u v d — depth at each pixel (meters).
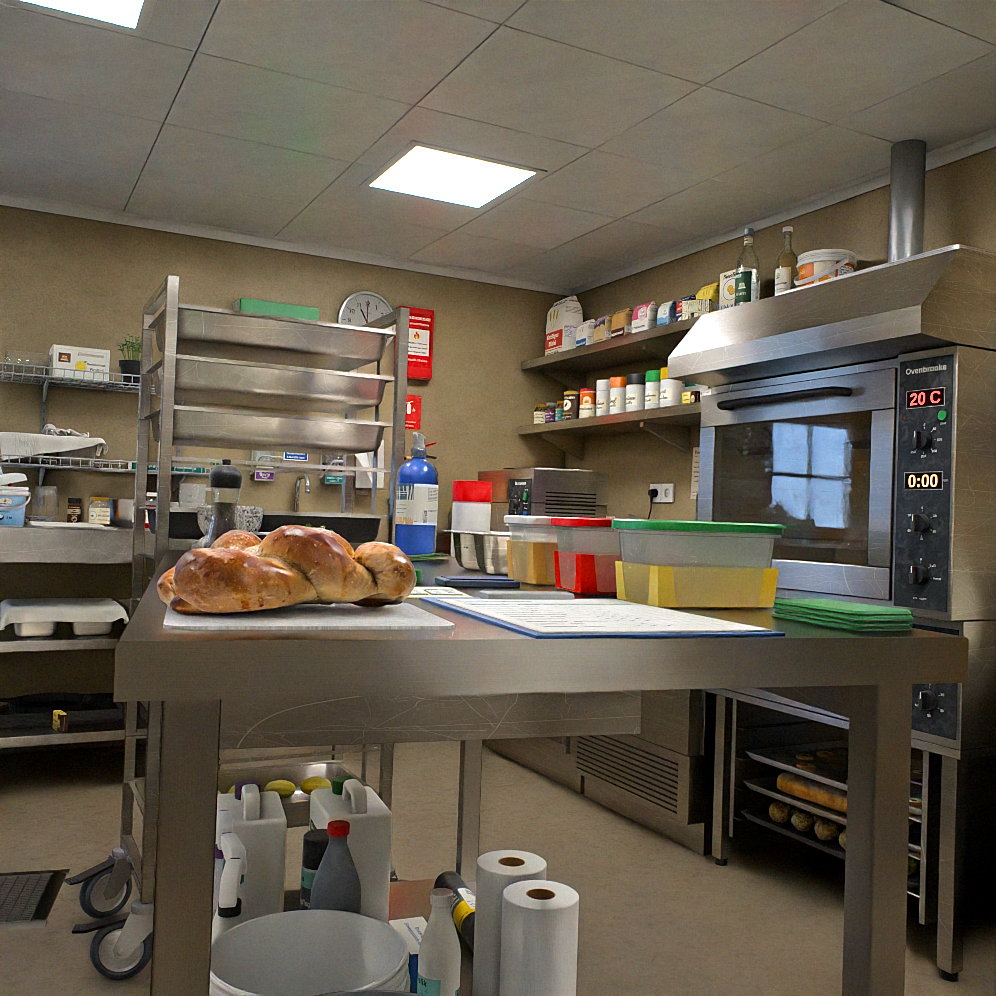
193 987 0.681
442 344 4.620
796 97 2.673
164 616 0.791
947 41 2.340
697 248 4.052
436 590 1.121
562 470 3.918
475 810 2.094
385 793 2.268
